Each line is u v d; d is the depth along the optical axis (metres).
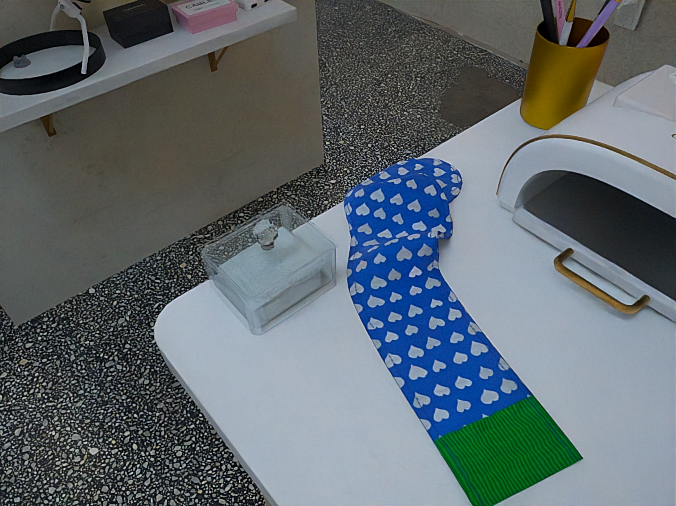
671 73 0.422
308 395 0.353
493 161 0.511
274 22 1.115
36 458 1.123
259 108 1.471
